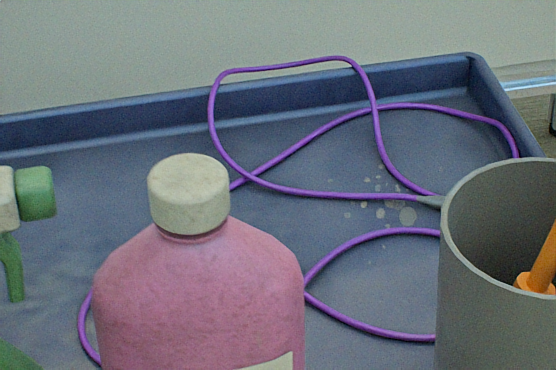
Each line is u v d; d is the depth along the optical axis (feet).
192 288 1.751
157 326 1.772
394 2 4.075
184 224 1.698
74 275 2.725
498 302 1.883
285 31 4.056
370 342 2.542
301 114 3.191
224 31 4.006
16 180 1.684
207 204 1.686
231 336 1.799
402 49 4.200
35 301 2.661
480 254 2.207
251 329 1.802
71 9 3.836
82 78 4.001
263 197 2.929
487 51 4.281
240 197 2.931
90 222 2.870
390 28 4.136
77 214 2.894
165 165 1.739
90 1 3.833
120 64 3.999
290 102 3.173
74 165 3.046
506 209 2.166
